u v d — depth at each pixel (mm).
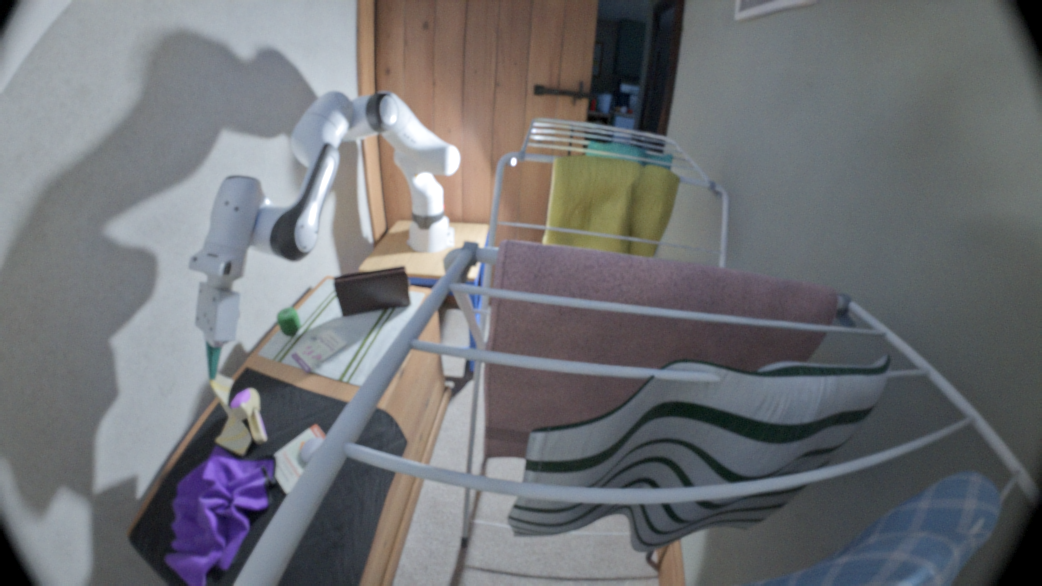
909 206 212
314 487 79
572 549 736
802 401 137
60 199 158
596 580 652
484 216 1413
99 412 230
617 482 222
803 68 391
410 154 933
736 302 271
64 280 181
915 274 204
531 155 691
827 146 367
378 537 571
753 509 229
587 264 281
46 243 140
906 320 214
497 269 287
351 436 104
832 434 152
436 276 1047
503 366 340
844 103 308
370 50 974
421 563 671
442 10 949
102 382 249
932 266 177
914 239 206
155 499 272
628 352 309
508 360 158
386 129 712
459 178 1320
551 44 1024
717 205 790
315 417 532
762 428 144
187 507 291
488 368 345
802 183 444
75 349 198
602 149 794
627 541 748
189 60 348
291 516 67
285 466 429
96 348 244
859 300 304
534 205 1382
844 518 223
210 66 406
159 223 384
